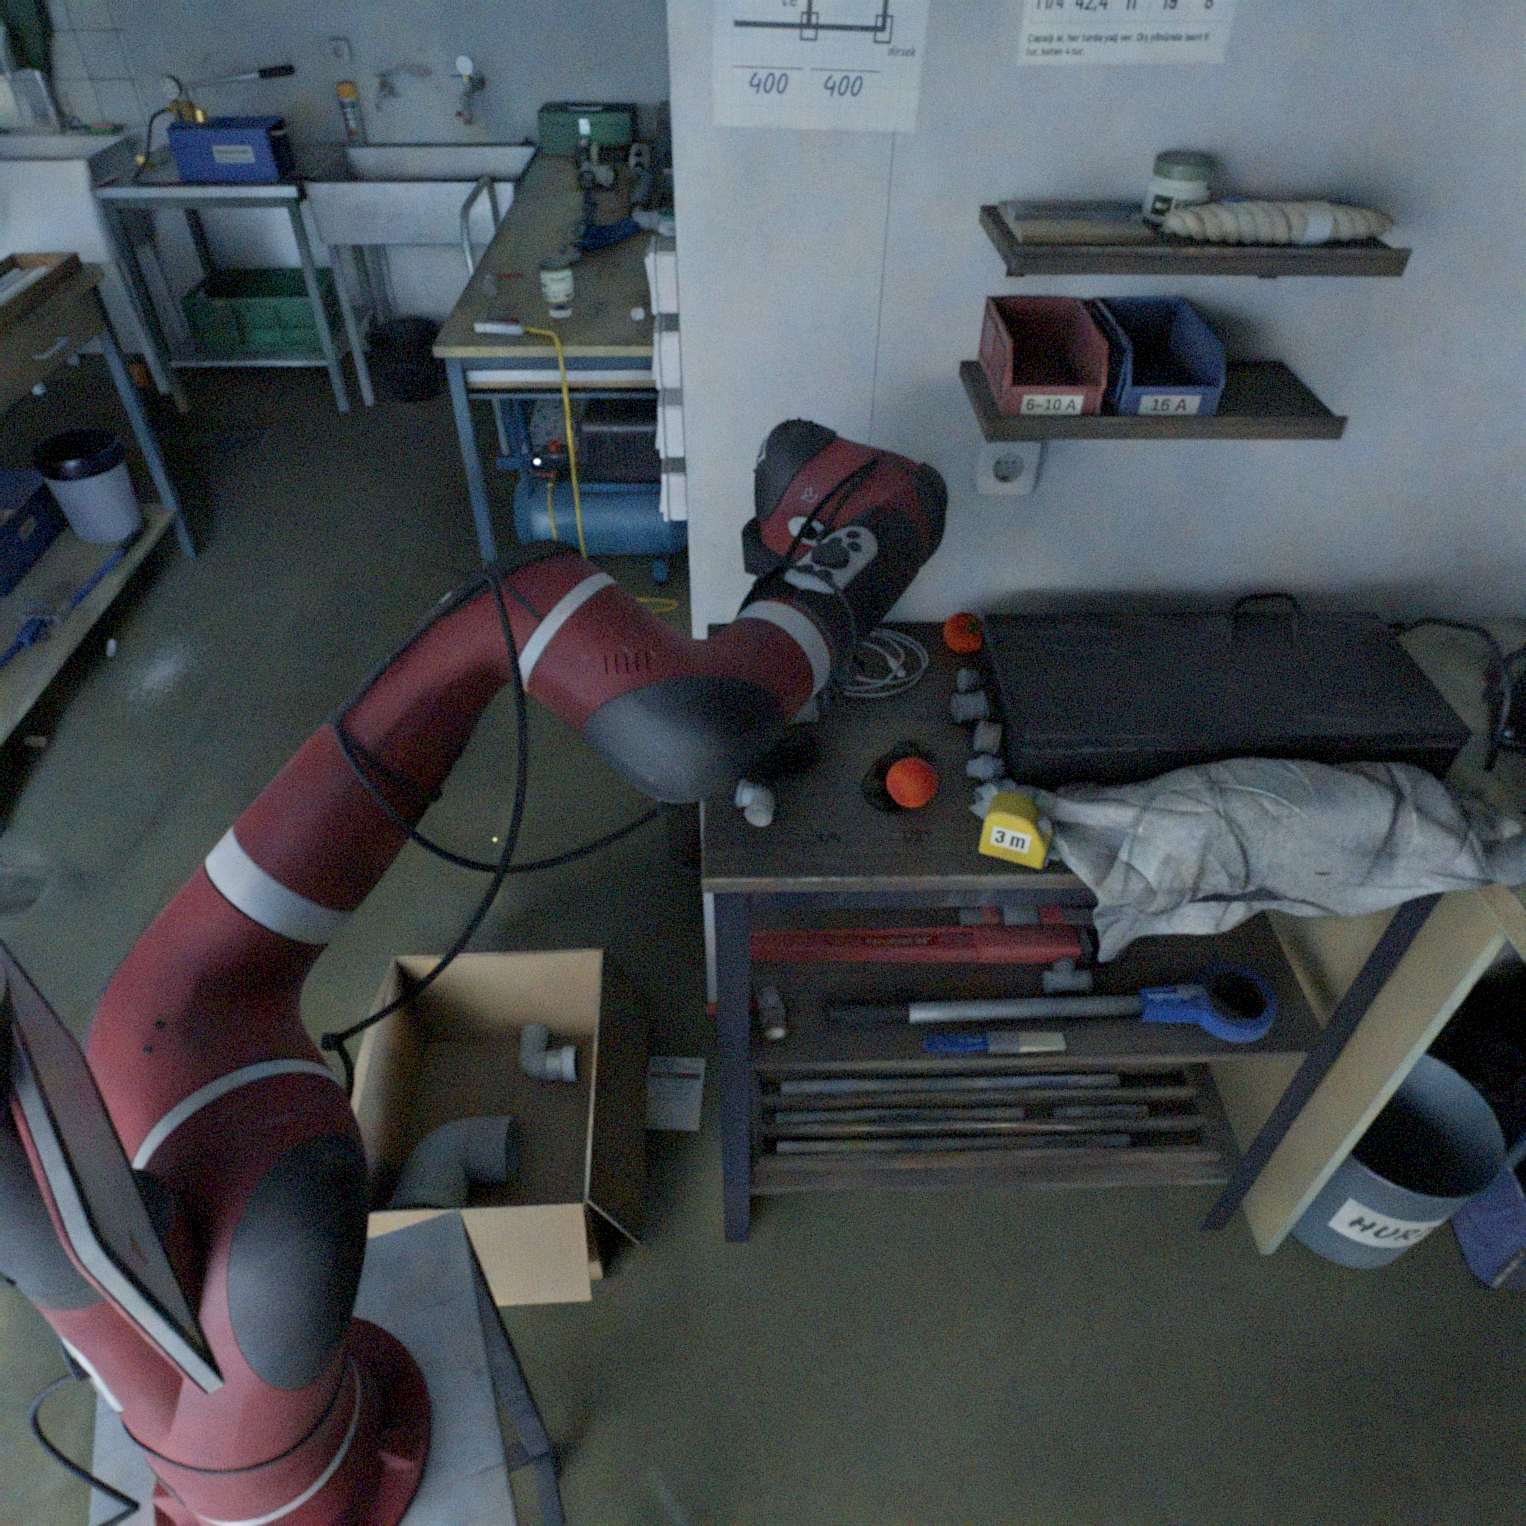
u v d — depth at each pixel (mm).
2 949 583
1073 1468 1519
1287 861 1152
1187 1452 1534
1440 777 1267
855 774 1274
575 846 2422
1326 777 1160
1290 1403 1582
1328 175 1144
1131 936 1277
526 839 2437
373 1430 825
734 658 777
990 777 1258
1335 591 1502
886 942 1535
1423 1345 1643
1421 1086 1724
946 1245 1756
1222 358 1119
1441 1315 1676
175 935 738
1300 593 1503
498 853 2404
